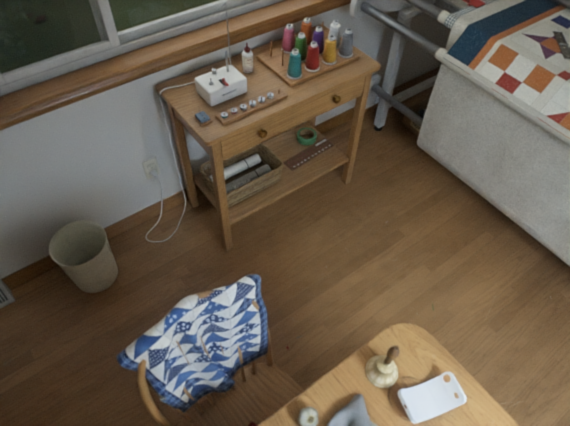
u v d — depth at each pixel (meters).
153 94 1.864
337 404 1.075
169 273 2.148
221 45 1.892
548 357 1.954
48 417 1.729
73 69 1.644
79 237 2.048
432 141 2.222
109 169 1.980
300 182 2.269
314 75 1.876
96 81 1.622
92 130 1.797
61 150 1.769
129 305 2.037
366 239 2.313
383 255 2.256
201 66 1.920
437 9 1.846
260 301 1.228
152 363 1.038
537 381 1.886
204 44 1.802
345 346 1.956
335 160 2.375
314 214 2.401
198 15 1.849
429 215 2.426
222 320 1.131
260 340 1.303
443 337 1.997
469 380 1.121
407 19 2.253
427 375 1.126
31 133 1.645
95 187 1.998
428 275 2.193
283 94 1.781
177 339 1.077
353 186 2.535
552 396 1.849
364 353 1.156
